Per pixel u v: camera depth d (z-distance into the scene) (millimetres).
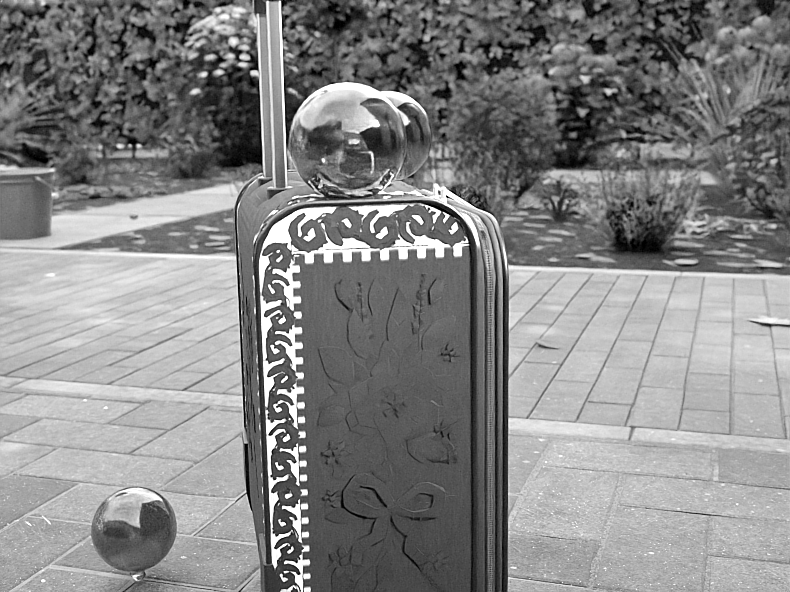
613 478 1243
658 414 1488
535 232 3548
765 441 1364
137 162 7898
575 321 2114
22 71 8605
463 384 717
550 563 1017
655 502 1167
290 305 683
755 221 3603
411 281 695
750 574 988
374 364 699
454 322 706
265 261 675
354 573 724
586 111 6487
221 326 2119
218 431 1445
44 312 2298
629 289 2456
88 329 2121
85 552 1059
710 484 1219
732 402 1554
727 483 1224
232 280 2663
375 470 713
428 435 717
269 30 742
